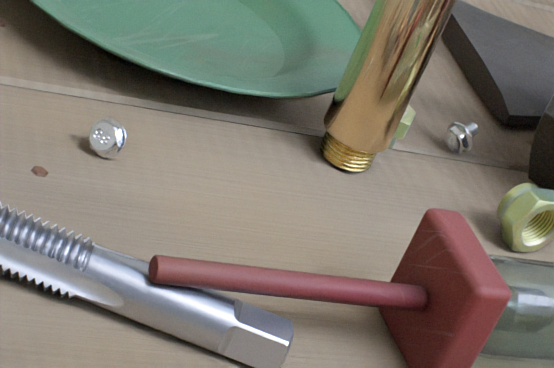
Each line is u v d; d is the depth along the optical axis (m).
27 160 0.444
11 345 0.366
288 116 0.539
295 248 0.460
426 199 0.523
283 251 0.455
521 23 0.730
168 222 0.445
